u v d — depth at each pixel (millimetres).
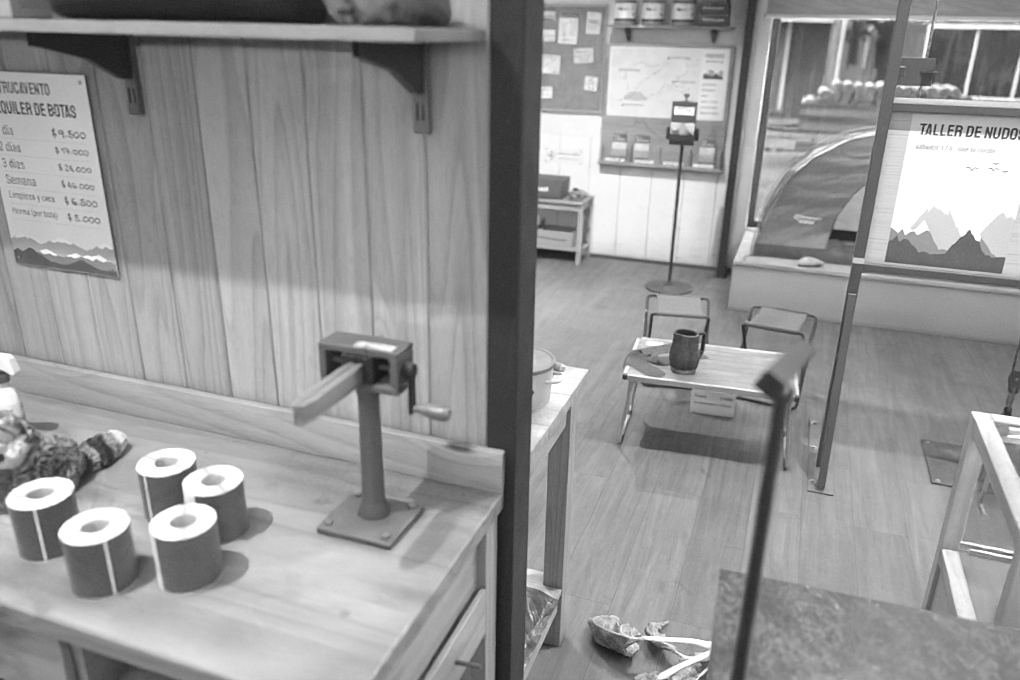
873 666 1229
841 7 5357
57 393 1906
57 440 1520
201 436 1759
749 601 1012
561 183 6163
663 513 3080
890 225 3031
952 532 1945
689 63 5806
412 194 1429
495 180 1367
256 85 1462
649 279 6001
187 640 1177
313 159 1474
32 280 1833
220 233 1605
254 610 1240
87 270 1756
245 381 1717
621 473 3353
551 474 2200
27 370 1915
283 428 1698
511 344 1465
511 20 1266
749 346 4751
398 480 1604
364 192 1461
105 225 1694
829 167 5151
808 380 4300
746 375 3412
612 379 4259
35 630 1237
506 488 1578
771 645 1267
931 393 4174
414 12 1159
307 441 1688
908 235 3022
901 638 1287
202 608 1242
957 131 2852
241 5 1167
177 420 1799
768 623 1314
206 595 1270
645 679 2170
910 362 4568
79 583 1244
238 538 1409
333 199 1489
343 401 1644
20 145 1699
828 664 1231
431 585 1304
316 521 1466
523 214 1387
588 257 6551
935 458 3516
